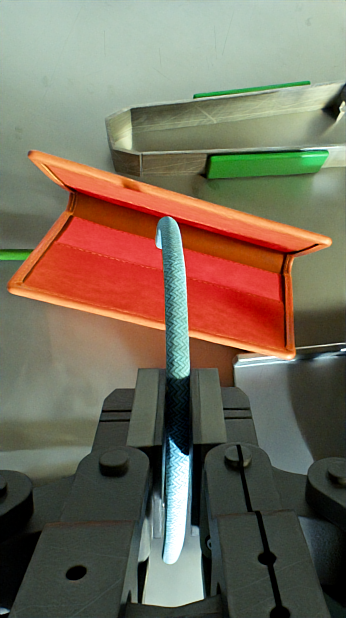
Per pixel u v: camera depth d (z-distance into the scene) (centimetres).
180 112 33.5
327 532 10.4
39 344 31.0
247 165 33.8
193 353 32.8
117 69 34.9
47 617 7.0
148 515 10.9
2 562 9.5
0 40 33.6
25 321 31.0
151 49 35.6
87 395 31.1
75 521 9.2
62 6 34.8
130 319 25.9
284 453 29.3
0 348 30.5
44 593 7.3
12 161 32.5
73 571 7.7
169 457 14.7
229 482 10.3
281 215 35.6
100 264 28.8
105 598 7.3
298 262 35.3
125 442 12.1
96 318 31.9
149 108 32.3
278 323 29.4
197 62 36.2
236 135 35.9
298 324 34.5
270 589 7.6
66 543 8.1
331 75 38.2
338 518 10.1
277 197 35.7
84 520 9.2
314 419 30.0
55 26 34.5
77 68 34.3
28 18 34.2
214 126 35.6
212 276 31.5
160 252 31.9
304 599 7.5
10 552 9.5
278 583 7.7
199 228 33.5
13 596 9.8
